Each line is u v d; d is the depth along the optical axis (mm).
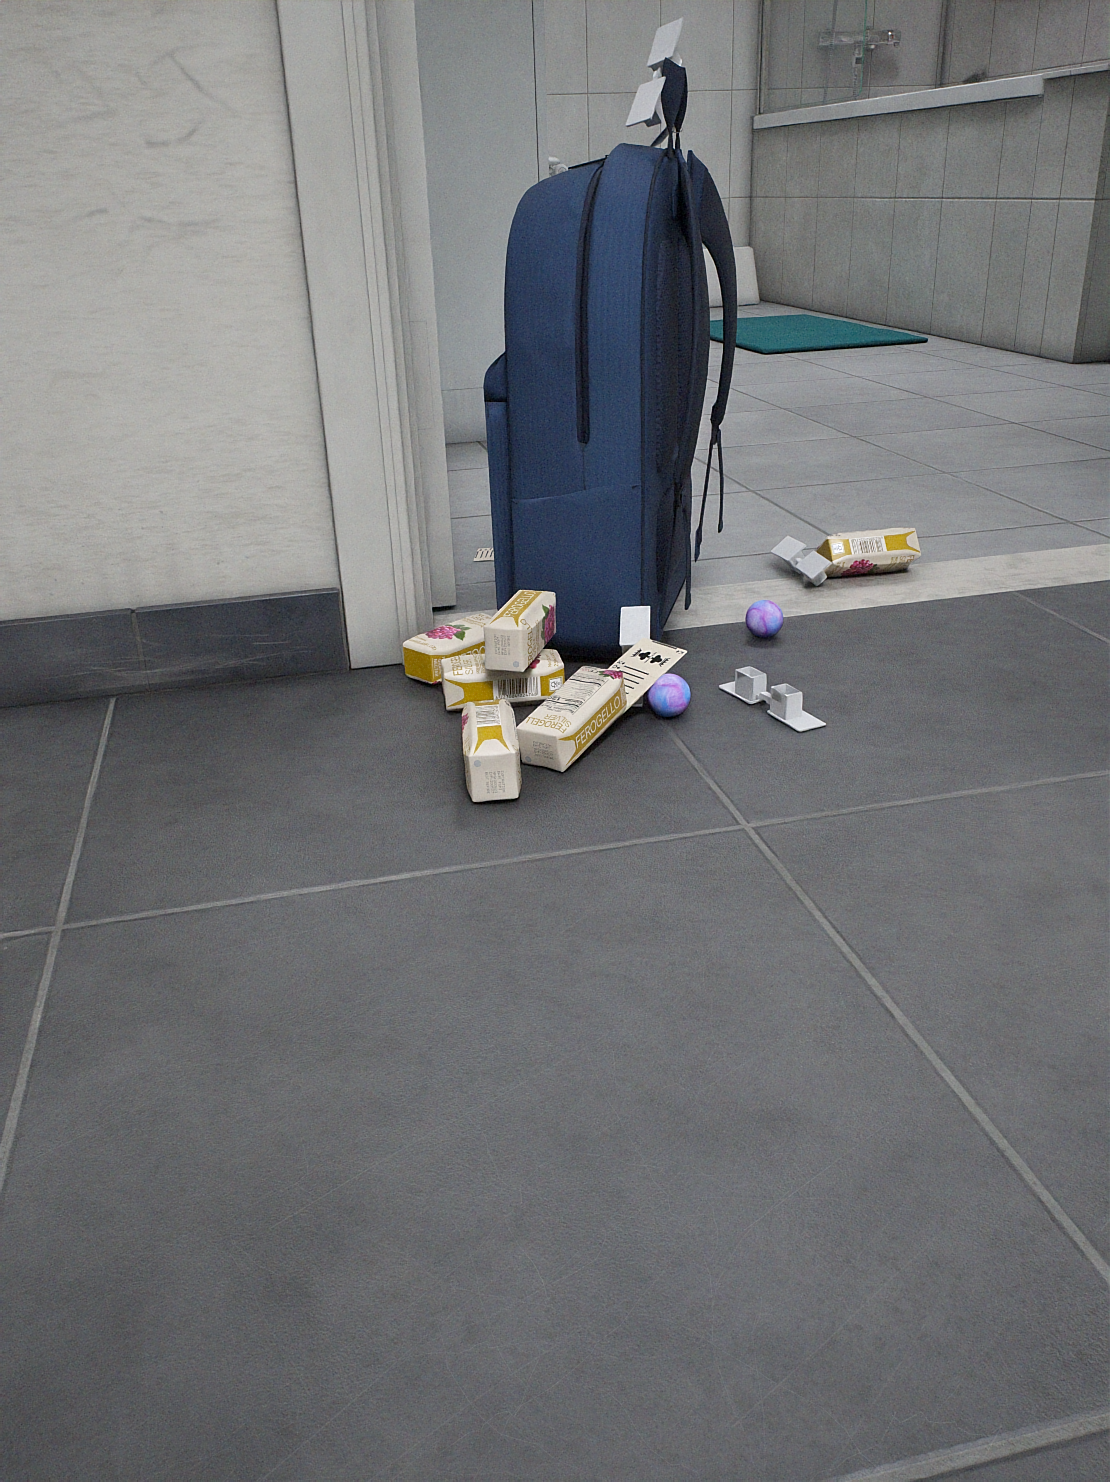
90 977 707
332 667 1136
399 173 1110
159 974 707
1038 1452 427
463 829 853
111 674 1091
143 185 955
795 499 1676
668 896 764
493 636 994
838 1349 467
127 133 939
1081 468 1784
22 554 1045
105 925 757
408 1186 551
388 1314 488
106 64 918
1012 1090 594
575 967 699
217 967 712
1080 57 3553
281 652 1119
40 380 994
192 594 1091
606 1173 554
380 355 1033
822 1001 662
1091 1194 532
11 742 1018
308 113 950
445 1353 471
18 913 773
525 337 1023
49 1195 553
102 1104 608
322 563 1107
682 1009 660
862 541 1321
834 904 749
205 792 920
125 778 947
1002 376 2578
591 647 1115
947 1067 610
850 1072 610
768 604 1165
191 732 1024
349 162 970
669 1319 482
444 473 1229
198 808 897
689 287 1146
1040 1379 452
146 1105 606
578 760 948
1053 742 947
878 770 914
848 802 869
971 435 2029
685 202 998
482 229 1995
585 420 1035
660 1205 535
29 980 706
